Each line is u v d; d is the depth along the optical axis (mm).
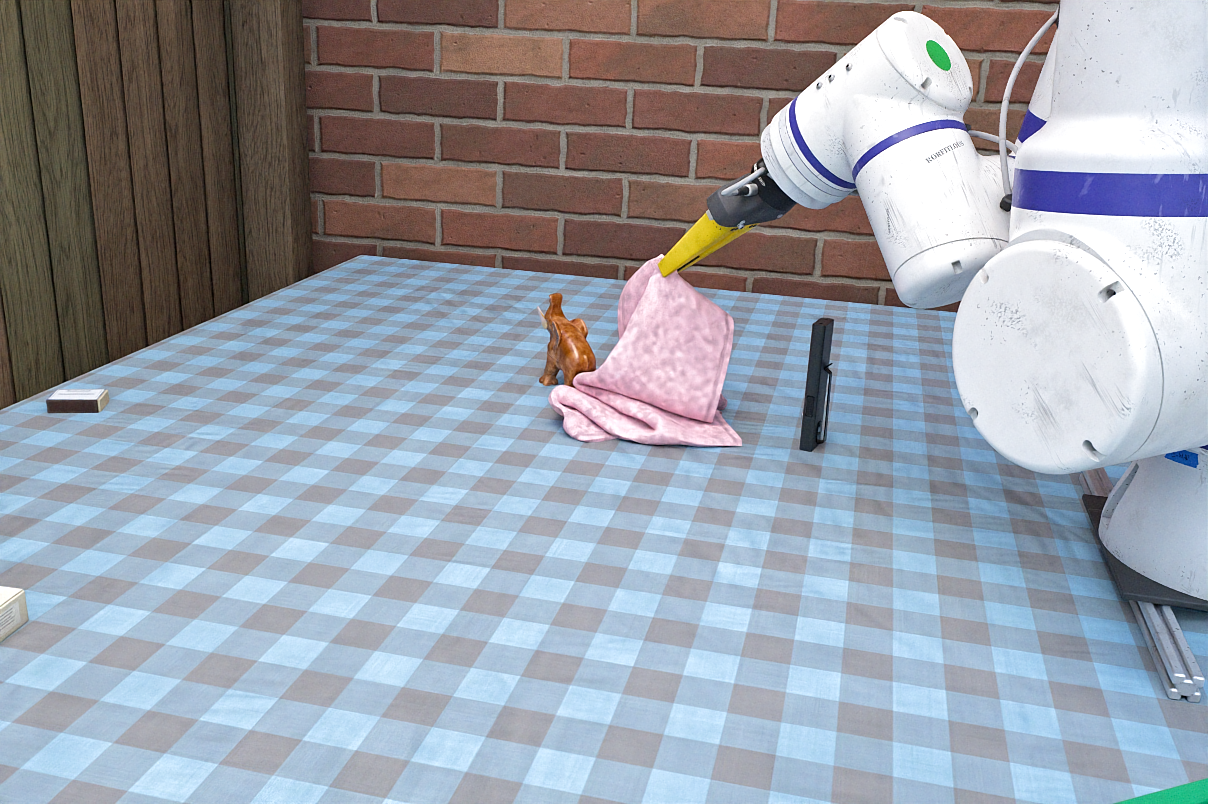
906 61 902
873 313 1777
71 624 807
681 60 1849
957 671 799
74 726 696
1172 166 680
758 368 1471
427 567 912
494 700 741
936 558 968
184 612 830
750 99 1848
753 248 1924
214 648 786
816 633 840
